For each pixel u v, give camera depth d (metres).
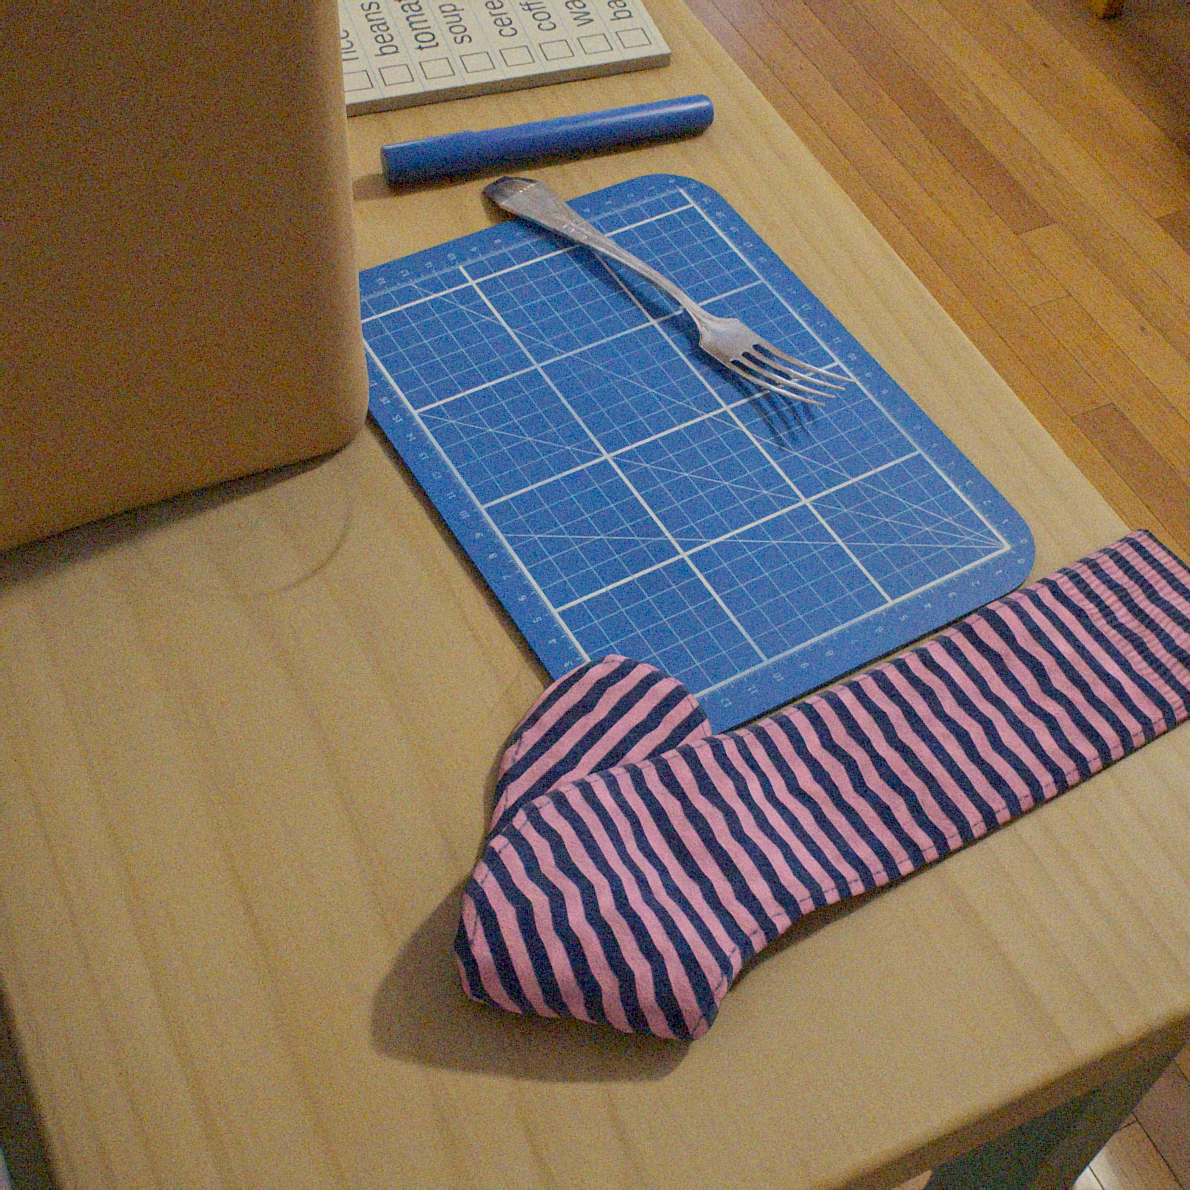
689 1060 0.471
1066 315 1.933
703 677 0.546
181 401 0.549
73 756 0.519
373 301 0.643
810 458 0.607
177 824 0.507
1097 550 0.593
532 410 0.614
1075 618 0.565
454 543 0.578
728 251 0.672
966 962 0.494
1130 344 1.910
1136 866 0.517
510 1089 0.463
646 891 0.479
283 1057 0.465
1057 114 2.162
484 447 0.601
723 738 0.523
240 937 0.486
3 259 0.479
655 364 0.631
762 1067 0.471
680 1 0.780
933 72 2.202
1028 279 1.967
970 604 0.571
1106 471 1.789
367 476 0.594
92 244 0.488
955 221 2.023
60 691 0.533
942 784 0.522
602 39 0.747
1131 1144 1.347
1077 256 1.997
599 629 0.556
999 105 2.166
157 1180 0.443
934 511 0.595
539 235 0.672
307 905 0.493
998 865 0.514
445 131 0.713
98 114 0.458
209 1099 0.457
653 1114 0.461
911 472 0.606
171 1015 0.470
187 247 0.503
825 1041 0.477
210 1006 0.473
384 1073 0.464
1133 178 2.091
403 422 0.606
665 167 0.707
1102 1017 0.486
